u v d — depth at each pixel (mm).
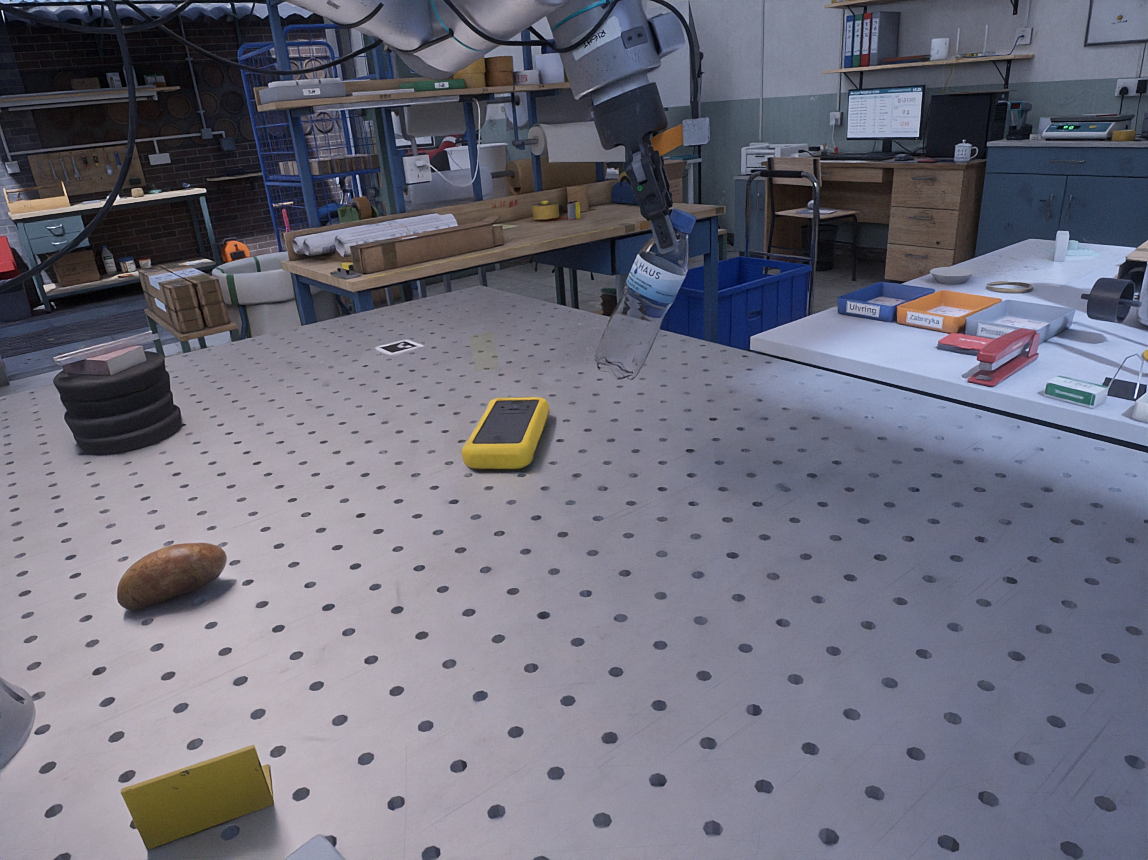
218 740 580
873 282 4851
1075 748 508
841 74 5192
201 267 6730
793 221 5434
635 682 606
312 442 1123
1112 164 3615
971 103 4241
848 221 5502
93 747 581
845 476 896
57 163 6304
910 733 534
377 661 654
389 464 1029
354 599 743
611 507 872
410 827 496
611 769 528
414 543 832
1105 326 1319
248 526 897
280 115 7312
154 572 733
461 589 745
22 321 5911
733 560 754
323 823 503
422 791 522
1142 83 3828
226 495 980
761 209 5525
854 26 4764
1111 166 3621
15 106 6028
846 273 5138
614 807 498
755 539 786
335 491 966
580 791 513
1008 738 522
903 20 4749
